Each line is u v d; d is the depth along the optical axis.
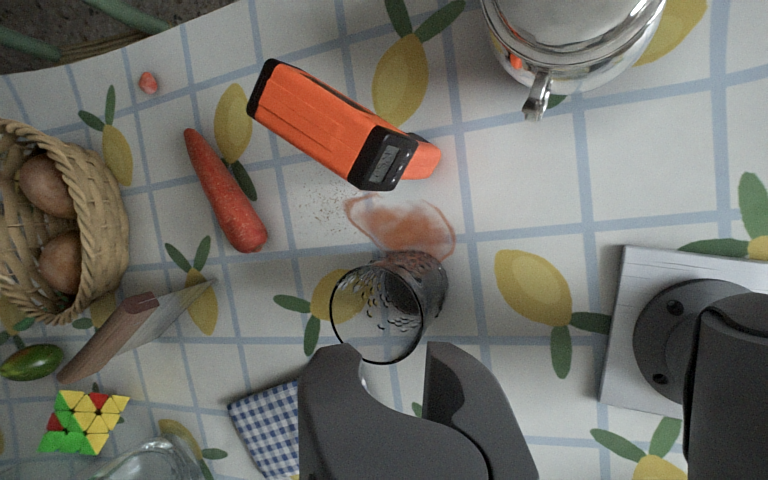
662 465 0.359
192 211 0.498
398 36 0.378
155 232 0.526
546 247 0.363
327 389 0.158
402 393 0.438
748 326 0.213
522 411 0.396
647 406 0.347
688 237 0.324
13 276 0.647
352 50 0.395
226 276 0.496
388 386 0.443
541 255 0.366
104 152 0.536
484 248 0.382
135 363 0.584
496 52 0.287
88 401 0.544
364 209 0.418
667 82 0.312
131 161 0.521
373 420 0.141
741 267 0.307
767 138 0.297
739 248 0.313
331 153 0.265
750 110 0.297
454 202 0.385
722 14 0.294
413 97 0.382
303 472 0.151
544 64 0.241
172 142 0.491
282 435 0.490
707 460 0.230
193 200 0.494
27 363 0.598
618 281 0.342
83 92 0.531
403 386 0.437
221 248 0.491
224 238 0.487
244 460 0.539
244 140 0.455
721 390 0.217
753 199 0.305
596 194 0.343
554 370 0.379
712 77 0.301
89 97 0.529
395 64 0.383
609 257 0.347
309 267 0.453
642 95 0.319
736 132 0.302
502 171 0.366
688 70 0.305
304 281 0.458
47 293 0.558
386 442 0.132
